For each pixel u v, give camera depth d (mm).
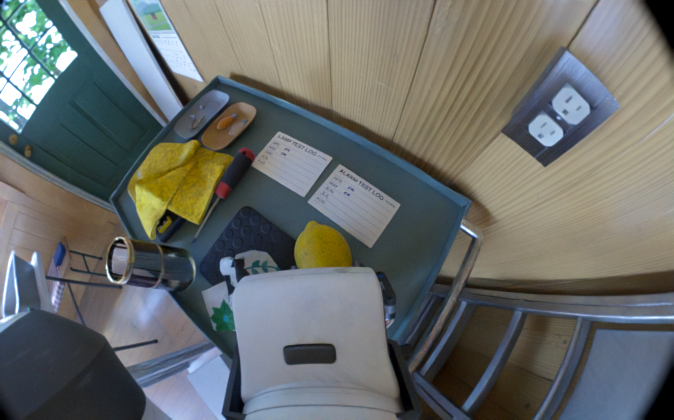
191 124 429
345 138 393
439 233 325
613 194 113
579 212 176
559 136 119
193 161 393
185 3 287
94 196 1055
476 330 722
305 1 207
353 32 223
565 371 159
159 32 434
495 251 416
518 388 330
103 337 53
